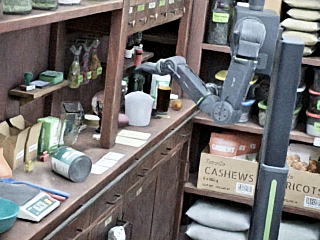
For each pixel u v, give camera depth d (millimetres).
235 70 3011
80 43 3416
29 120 3069
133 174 3276
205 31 4427
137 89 3747
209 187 4334
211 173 4316
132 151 3171
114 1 2926
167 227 4270
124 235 3061
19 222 2323
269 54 3105
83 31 3168
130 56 3905
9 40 2784
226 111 3020
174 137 3905
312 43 4054
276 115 3191
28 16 2236
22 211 2329
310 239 4251
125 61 3822
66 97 3409
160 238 4147
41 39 3051
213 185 4327
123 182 3150
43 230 2317
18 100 2942
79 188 2667
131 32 3283
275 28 3079
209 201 4503
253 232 3315
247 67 2987
